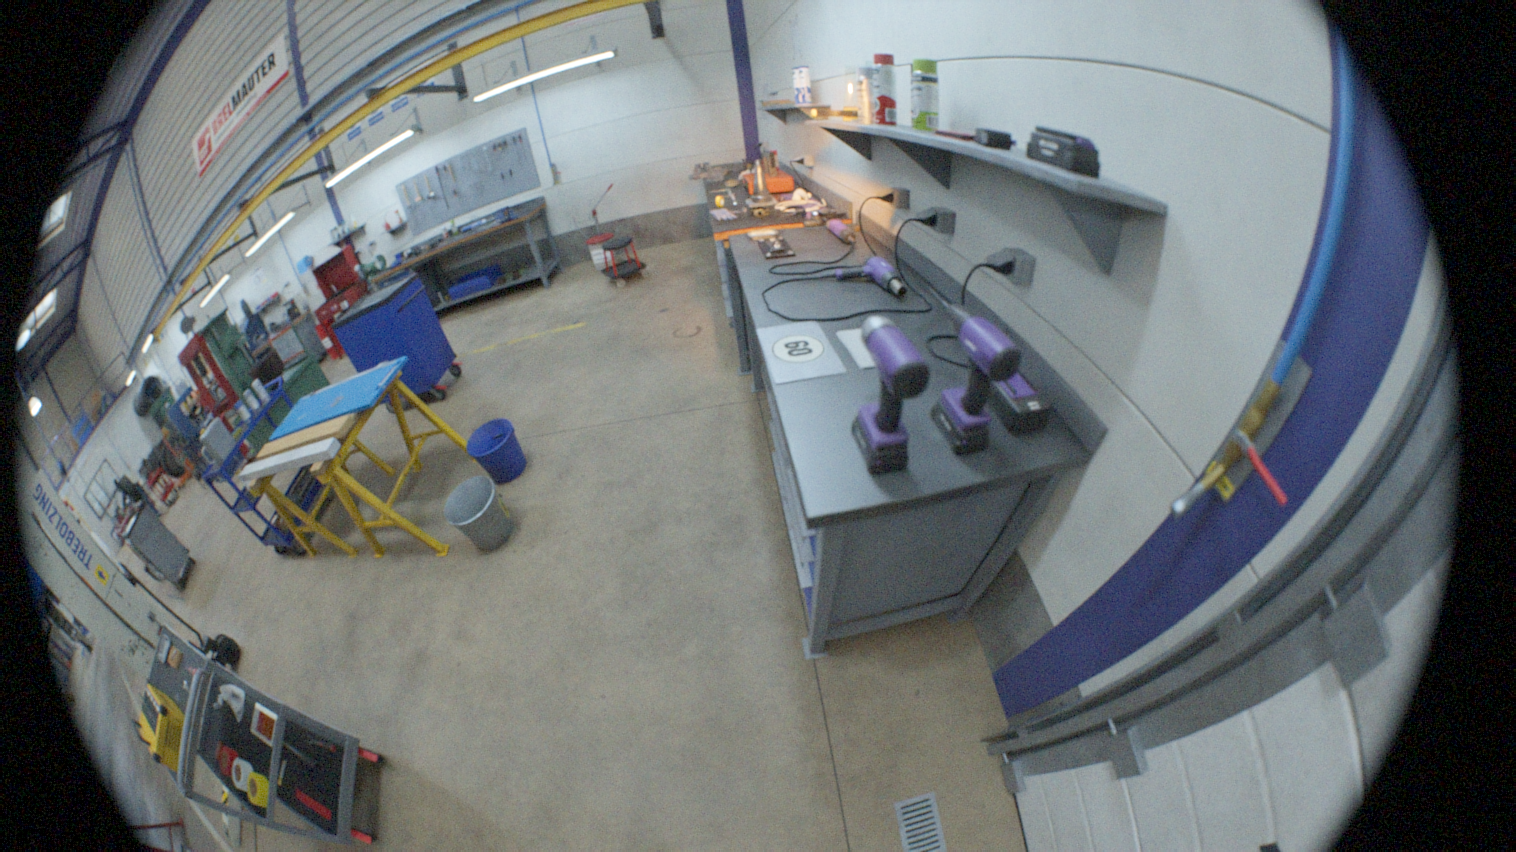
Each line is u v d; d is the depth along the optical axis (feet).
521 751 3.532
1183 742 0.931
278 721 1.804
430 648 4.485
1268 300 0.708
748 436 7.002
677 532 5.749
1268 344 0.762
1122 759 1.326
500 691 4.095
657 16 9.327
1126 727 1.443
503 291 14.917
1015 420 2.373
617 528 5.895
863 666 4.085
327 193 10.376
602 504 6.258
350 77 7.132
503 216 11.431
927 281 4.219
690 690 4.112
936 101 2.381
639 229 15.015
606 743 3.666
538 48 9.389
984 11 1.728
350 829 1.880
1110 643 1.953
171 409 5.525
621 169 13.264
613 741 3.685
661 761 3.510
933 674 3.854
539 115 11.090
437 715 3.751
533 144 11.944
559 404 8.360
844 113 3.991
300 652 4.076
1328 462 0.441
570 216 14.193
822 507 2.244
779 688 4.038
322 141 5.805
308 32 4.696
